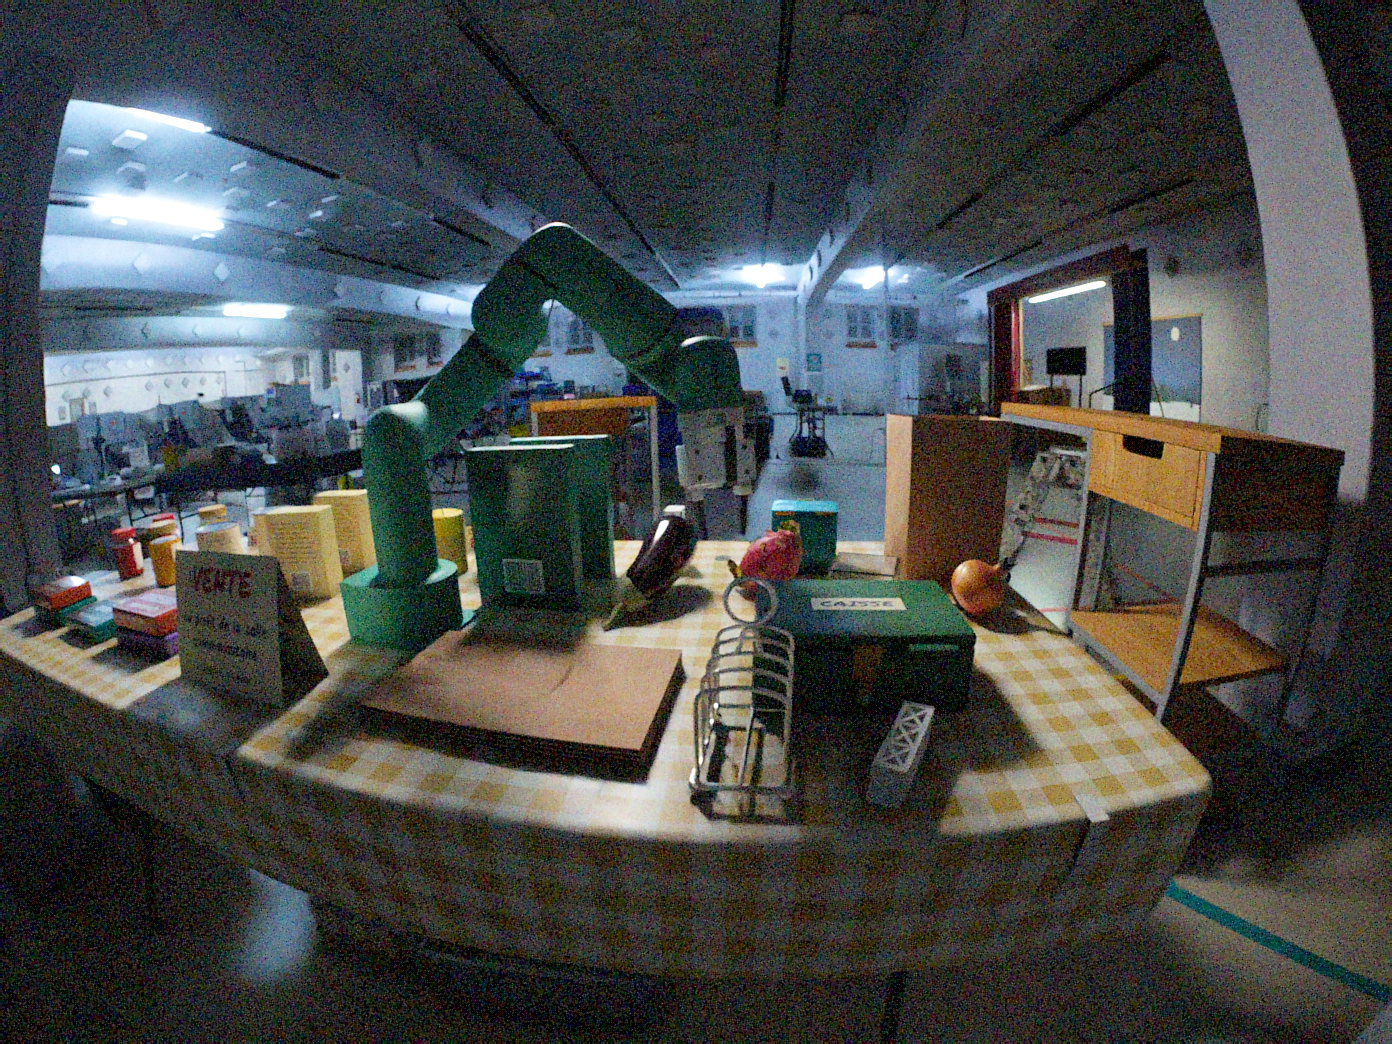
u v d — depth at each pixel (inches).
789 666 16.31
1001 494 31.13
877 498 204.19
